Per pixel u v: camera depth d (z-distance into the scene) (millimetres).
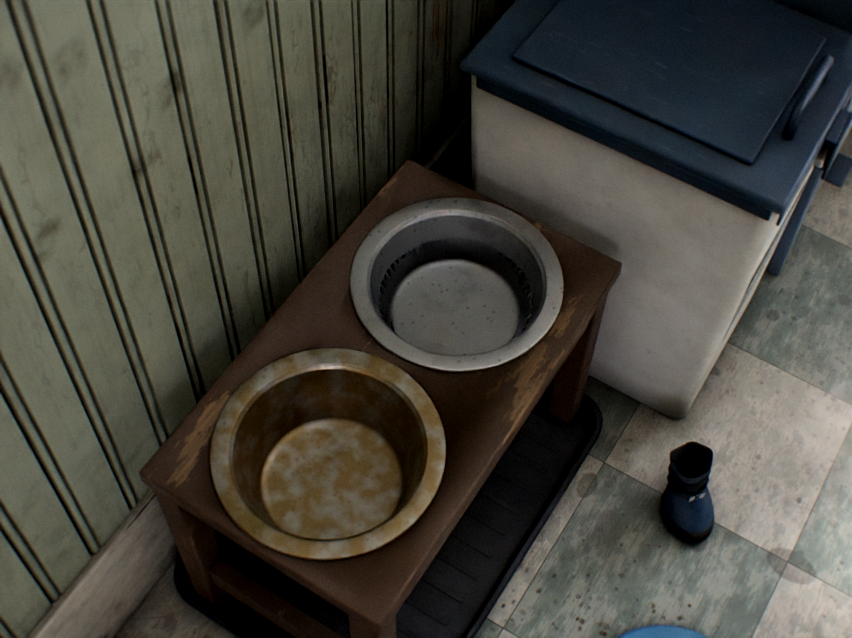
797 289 1433
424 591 1193
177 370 1040
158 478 963
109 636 1148
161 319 972
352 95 1097
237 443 993
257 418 1019
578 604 1192
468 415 1003
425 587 1195
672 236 1081
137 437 1030
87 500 999
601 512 1253
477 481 968
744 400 1338
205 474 966
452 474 970
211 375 1107
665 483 1274
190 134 883
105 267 862
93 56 736
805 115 1030
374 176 1237
